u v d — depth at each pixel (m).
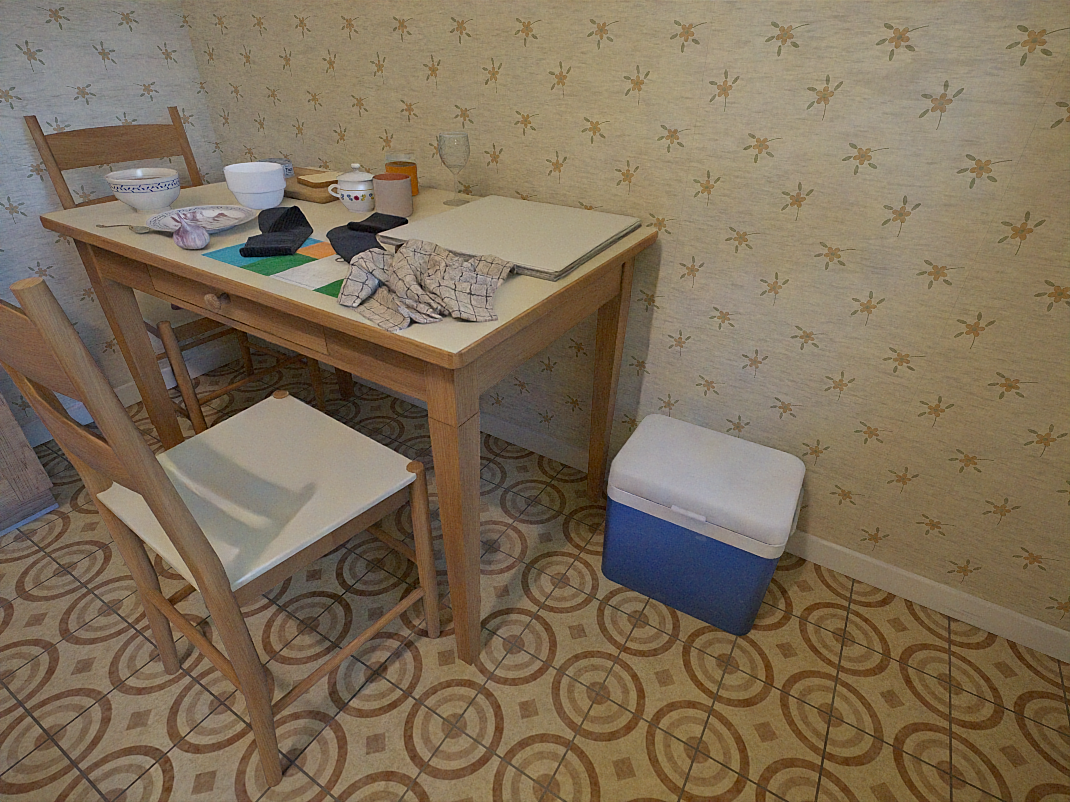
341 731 1.045
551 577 1.359
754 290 1.207
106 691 1.095
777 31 0.989
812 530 1.393
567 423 1.657
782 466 1.198
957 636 1.253
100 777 0.970
